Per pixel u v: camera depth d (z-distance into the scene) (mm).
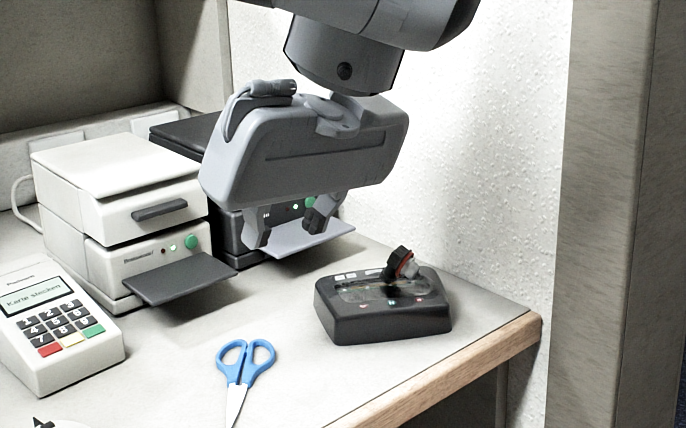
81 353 711
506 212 818
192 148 924
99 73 1224
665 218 738
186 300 859
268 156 575
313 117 588
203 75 1192
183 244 855
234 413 660
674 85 689
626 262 709
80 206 820
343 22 474
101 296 835
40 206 925
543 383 834
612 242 713
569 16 707
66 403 688
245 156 553
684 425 1860
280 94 567
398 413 687
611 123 686
